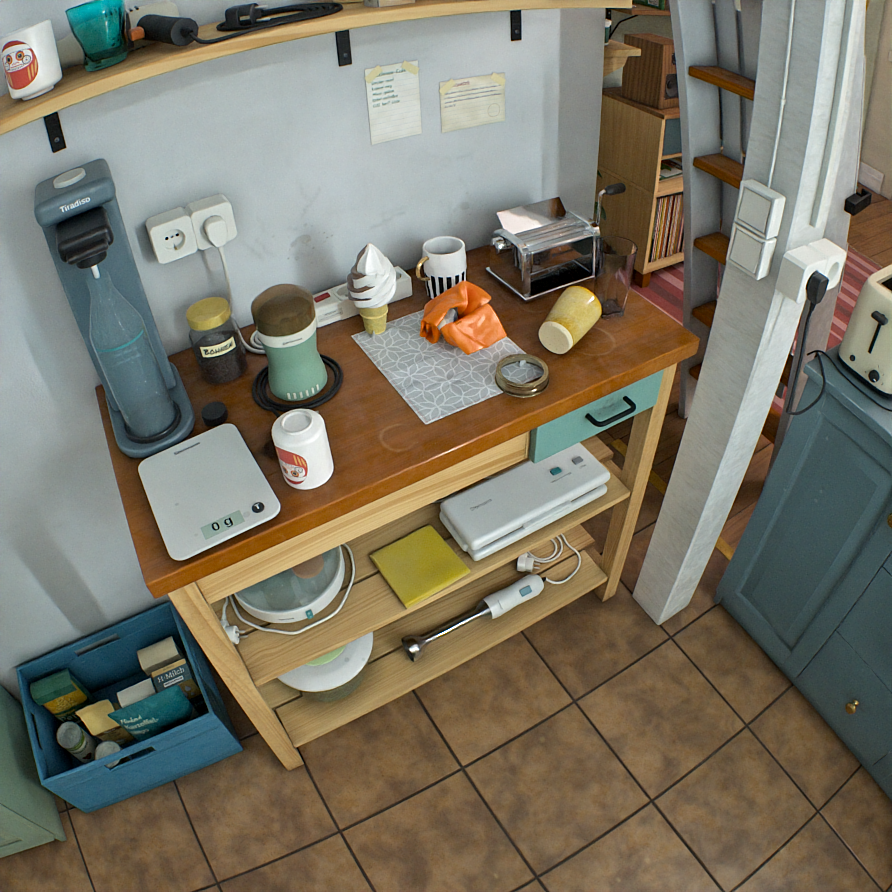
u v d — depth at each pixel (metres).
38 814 1.254
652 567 1.661
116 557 1.439
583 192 1.483
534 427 1.078
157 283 1.111
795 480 1.329
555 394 1.082
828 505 1.252
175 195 1.028
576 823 1.381
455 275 1.239
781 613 1.498
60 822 1.351
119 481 0.986
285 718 1.482
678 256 2.873
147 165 0.967
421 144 1.205
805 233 0.933
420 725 1.584
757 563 1.537
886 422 1.050
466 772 1.494
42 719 1.432
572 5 0.883
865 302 1.051
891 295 1.011
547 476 1.429
